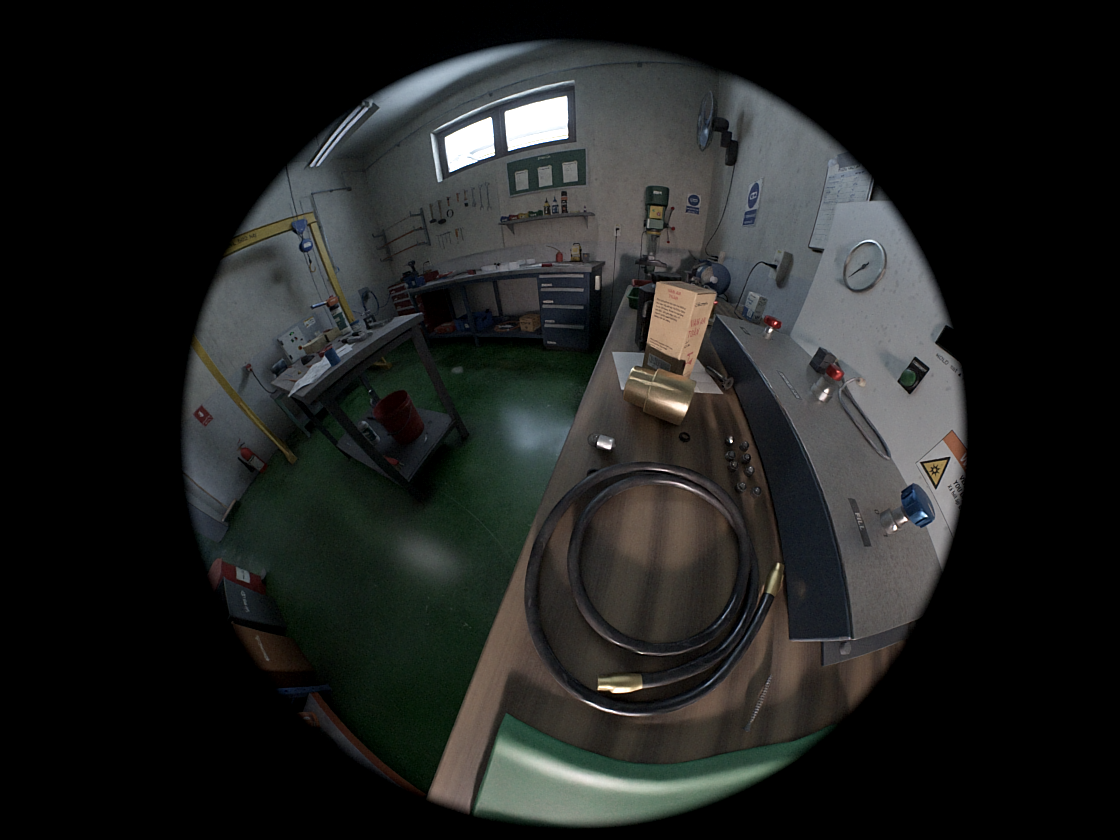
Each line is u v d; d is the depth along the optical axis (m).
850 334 0.189
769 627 0.104
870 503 0.095
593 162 1.204
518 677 0.102
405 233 1.835
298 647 0.362
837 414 0.175
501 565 0.881
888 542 0.068
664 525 0.181
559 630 0.127
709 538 0.167
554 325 1.986
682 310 0.232
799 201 0.315
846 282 0.171
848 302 0.180
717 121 0.435
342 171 0.861
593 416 0.280
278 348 1.158
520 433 1.439
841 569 0.075
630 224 1.604
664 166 1.085
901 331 0.094
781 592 0.121
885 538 0.071
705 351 0.414
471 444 1.385
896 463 0.111
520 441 1.391
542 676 0.103
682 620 0.125
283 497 0.995
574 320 1.929
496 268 2.010
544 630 0.127
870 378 0.159
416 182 1.408
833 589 0.074
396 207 1.651
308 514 0.940
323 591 0.637
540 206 1.634
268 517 0.840
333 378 0.514
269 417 1.267
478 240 1.989
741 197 0.687
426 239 2.012
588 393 0.313
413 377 2.085
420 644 0.595
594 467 0.227
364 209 1.502
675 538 0.171
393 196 1.519
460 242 2.026
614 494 0.197
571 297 1.767
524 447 1.356
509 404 1.651
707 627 0.114
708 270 0.877
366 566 0.796
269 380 1.201
